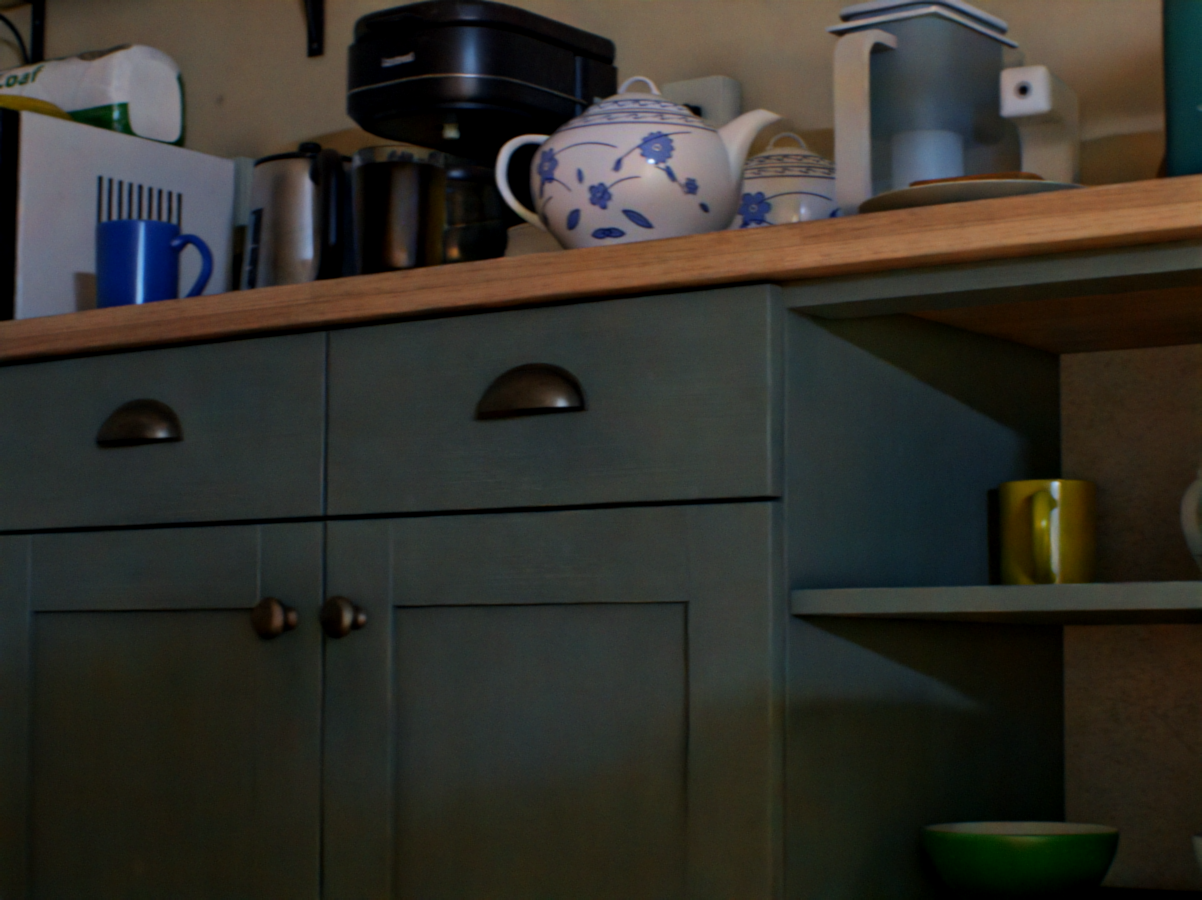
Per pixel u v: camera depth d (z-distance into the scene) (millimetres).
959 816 1890
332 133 2674
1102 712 2044
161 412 2030
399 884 1857
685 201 1827
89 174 2390
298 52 2715
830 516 1740
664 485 1728
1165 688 2012
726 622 1688
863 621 1774
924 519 1863
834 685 1734
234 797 1967
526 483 1802
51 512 2113
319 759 1905
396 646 1876
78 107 2533
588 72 2278
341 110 2669
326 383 1934
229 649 1983
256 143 2743
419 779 1853
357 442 1905
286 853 1918
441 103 2171
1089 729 2050
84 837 2070
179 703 2013
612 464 1756
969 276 1617
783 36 2330
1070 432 2081
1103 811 2037
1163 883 2000
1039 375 2054
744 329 1697
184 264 2492
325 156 2297
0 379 2167
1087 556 1899
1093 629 2055
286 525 1944
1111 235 1517
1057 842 1693
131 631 2053
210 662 1994
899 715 1814
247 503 1971
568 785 1768
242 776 1964
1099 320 1886
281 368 1960
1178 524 2016
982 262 1612
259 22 2756
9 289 2300
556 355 1794
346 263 2352
